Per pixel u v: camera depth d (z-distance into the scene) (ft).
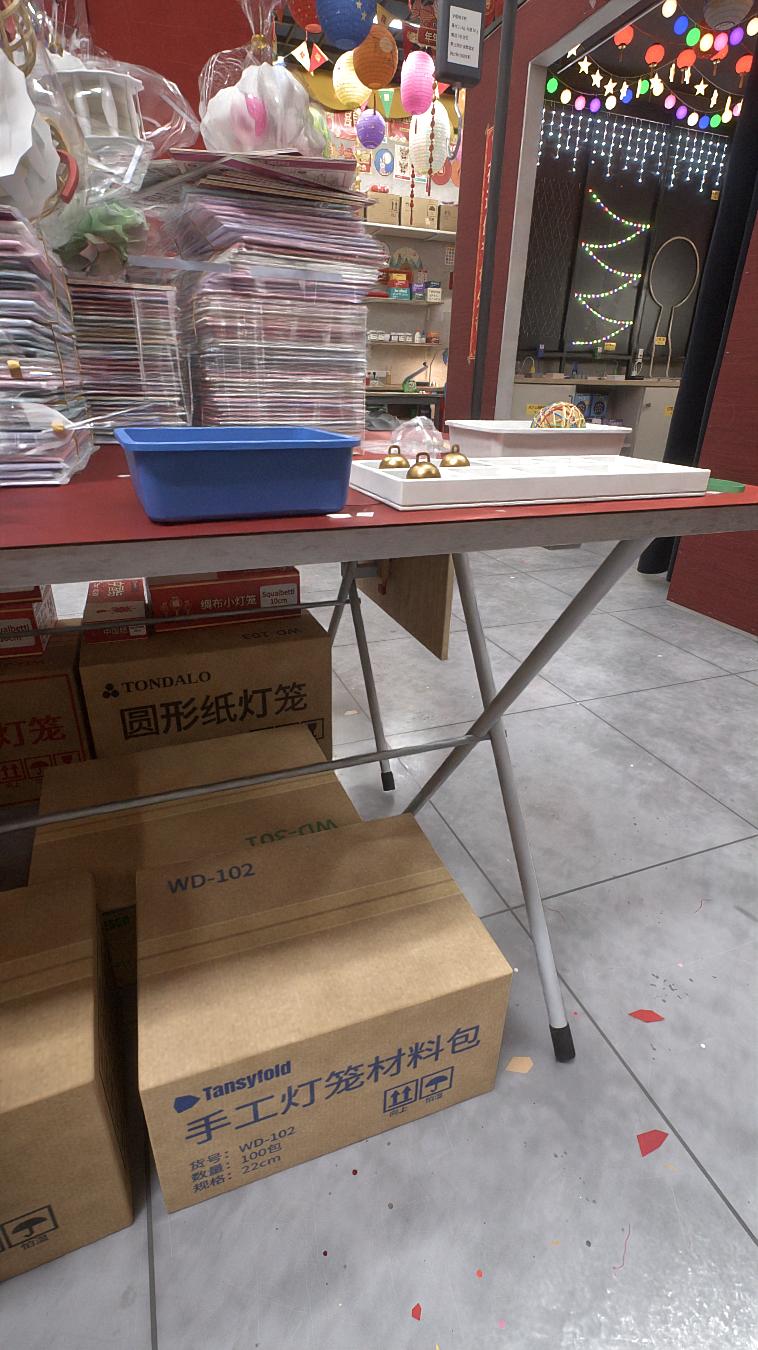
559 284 12.821
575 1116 2.499
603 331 13.588
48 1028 1.935
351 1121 2.318
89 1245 2.096
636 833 4.096
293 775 2.560
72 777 3.645
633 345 13.891
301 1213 2.189
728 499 1.576
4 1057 1.850
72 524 1.155
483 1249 2.109
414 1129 2.443
